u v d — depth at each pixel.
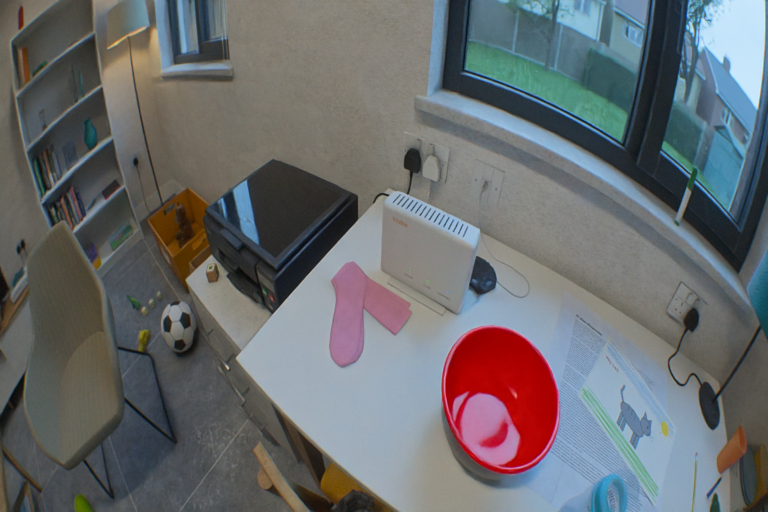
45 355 0.530
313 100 0.930
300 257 0.713
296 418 0.435
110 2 1.069
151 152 1.966
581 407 0.440
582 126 0.598
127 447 0.888
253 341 0.521
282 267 0.671
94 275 0.733
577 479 0.354
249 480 0.962
